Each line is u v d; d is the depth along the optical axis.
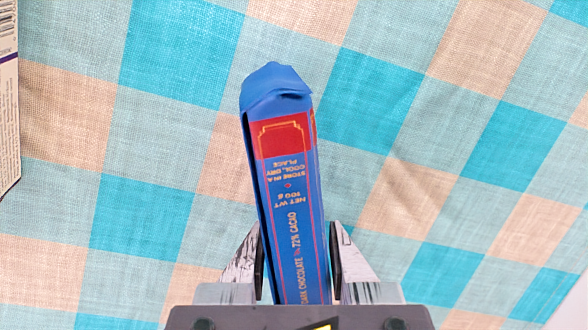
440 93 0.173
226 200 0.181
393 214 0.197
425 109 0.176
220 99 0.161
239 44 0.153
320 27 0.155
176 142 0.166
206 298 0.134
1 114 0.138
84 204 0.172
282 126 0.131
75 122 0.157
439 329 0.236
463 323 0.236
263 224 0.155
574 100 0.184
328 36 0.157
